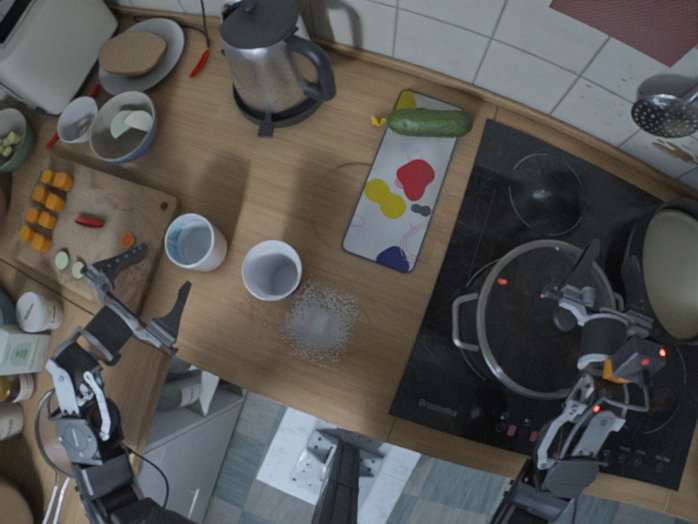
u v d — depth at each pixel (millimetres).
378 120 682
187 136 696
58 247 646
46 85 619
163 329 518
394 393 618
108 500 453
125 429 609
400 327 636
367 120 695
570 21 453
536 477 427
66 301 647
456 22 553
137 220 652
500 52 578
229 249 660
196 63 724
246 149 689
